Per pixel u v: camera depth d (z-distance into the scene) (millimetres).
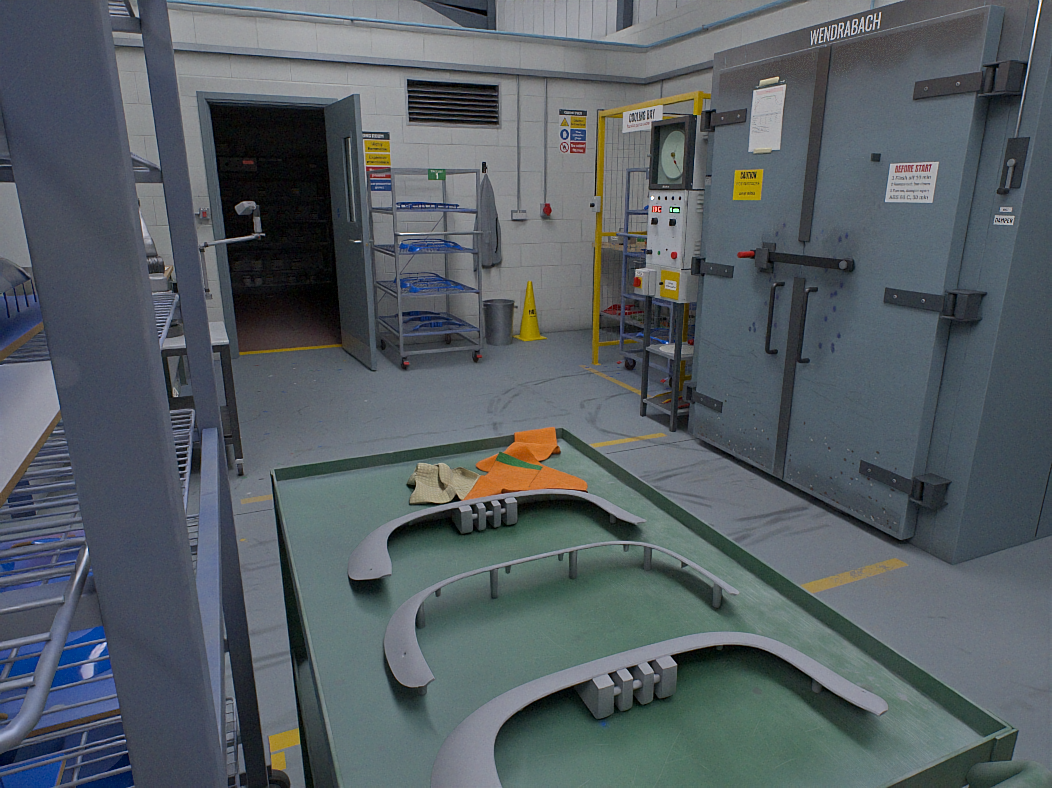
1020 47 2251
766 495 3296
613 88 6764
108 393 312
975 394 2517
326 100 5758
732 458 3756
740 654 769
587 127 6760
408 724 667
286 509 1120
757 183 3281
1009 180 2312
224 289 5815
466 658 762
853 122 2759
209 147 5506
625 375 5462
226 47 5350
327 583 908
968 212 2445
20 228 2871
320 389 5062
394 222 5242
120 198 295
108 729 1125
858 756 630
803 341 3129
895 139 2599
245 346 6473
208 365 1217
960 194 2405
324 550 991
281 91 5620
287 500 1152
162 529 336
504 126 6429
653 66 6729
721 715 679
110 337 306
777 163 3153
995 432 2568
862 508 2931
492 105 6435
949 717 677
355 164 5179
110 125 287
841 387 2961
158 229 5523
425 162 6225
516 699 647
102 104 284
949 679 2050
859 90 2718
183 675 359
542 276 6975
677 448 3902
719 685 721
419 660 705
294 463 3679
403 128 6074
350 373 5512
